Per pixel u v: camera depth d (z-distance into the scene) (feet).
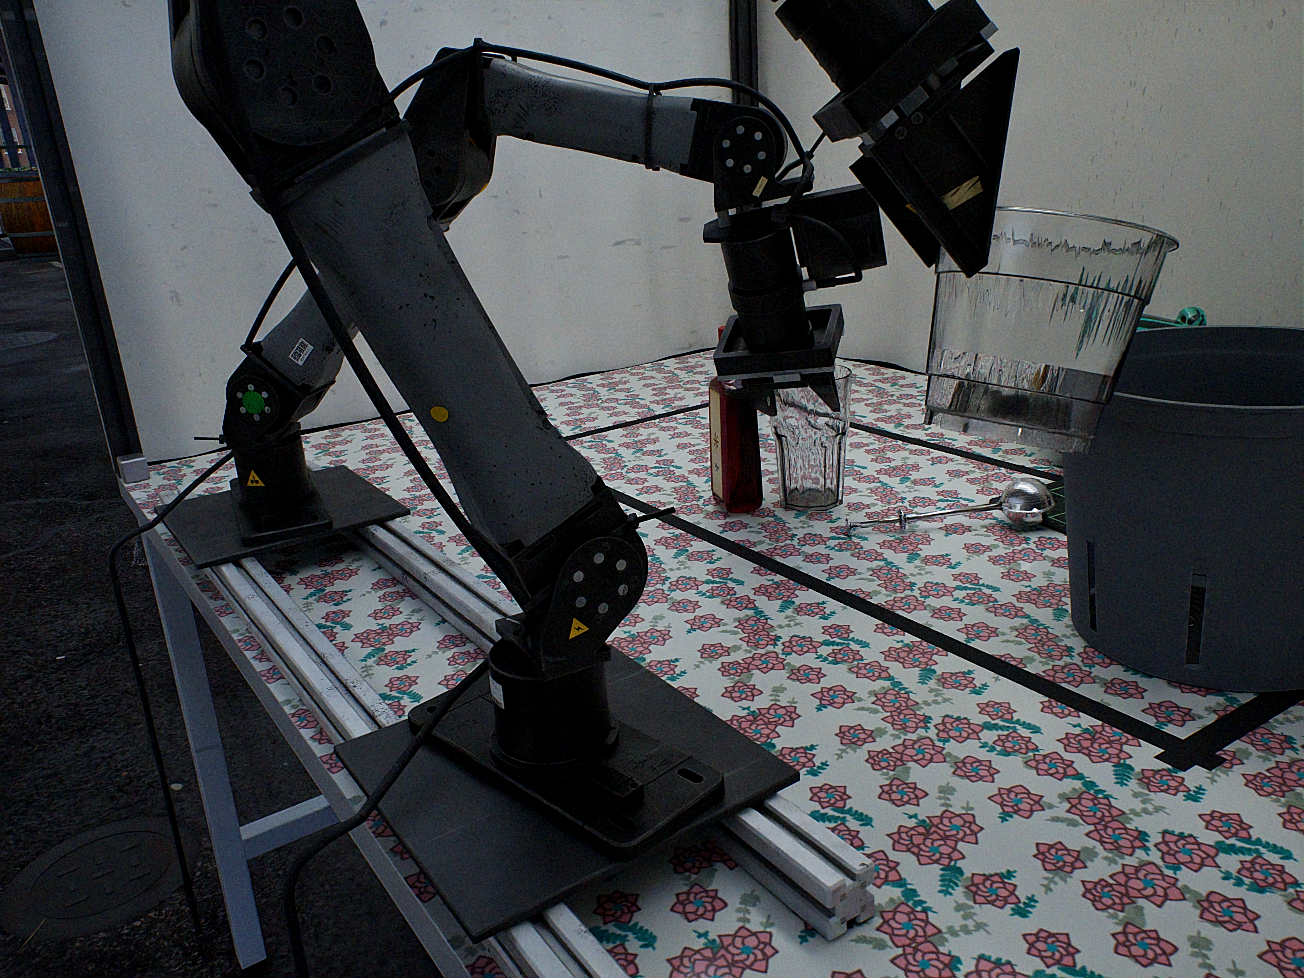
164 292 4.155
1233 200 3.619
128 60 3.928
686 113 2.602
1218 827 1.795
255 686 2.608
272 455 3.141
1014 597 2.649
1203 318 3.391
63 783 6.501
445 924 1.683
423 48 4.494
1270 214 3.516
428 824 1.733
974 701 2.204
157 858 5.747
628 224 5.235
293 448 3.185
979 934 1.595
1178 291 3.866
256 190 1.454
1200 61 3.627
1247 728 2.059
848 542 3.049
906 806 1.890
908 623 2.549
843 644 2.470
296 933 1.673
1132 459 2.110
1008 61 1.608
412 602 2.845
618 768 1.790
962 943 1.580
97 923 5.302
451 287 1.493
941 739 2.080
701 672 2.386
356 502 3.292
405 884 1.790
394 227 1.425
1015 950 1.562
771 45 5.317
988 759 2.009
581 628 1.695
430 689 2.392
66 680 7.766
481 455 1.577
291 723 2.323
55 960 5.093
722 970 1.557
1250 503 2.009
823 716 2.183
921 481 3.502
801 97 5.172
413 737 1.985
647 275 5.380
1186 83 3.689
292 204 1.359
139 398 4.217
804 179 2.564
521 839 1.680
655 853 1.810
